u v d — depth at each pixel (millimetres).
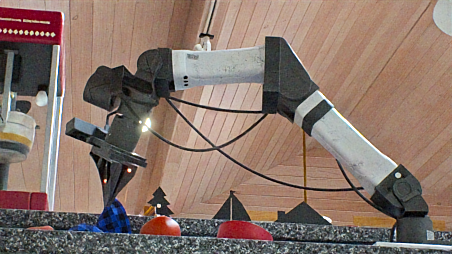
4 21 2066
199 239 1286
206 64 1596
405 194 1484
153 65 1581
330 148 1549
